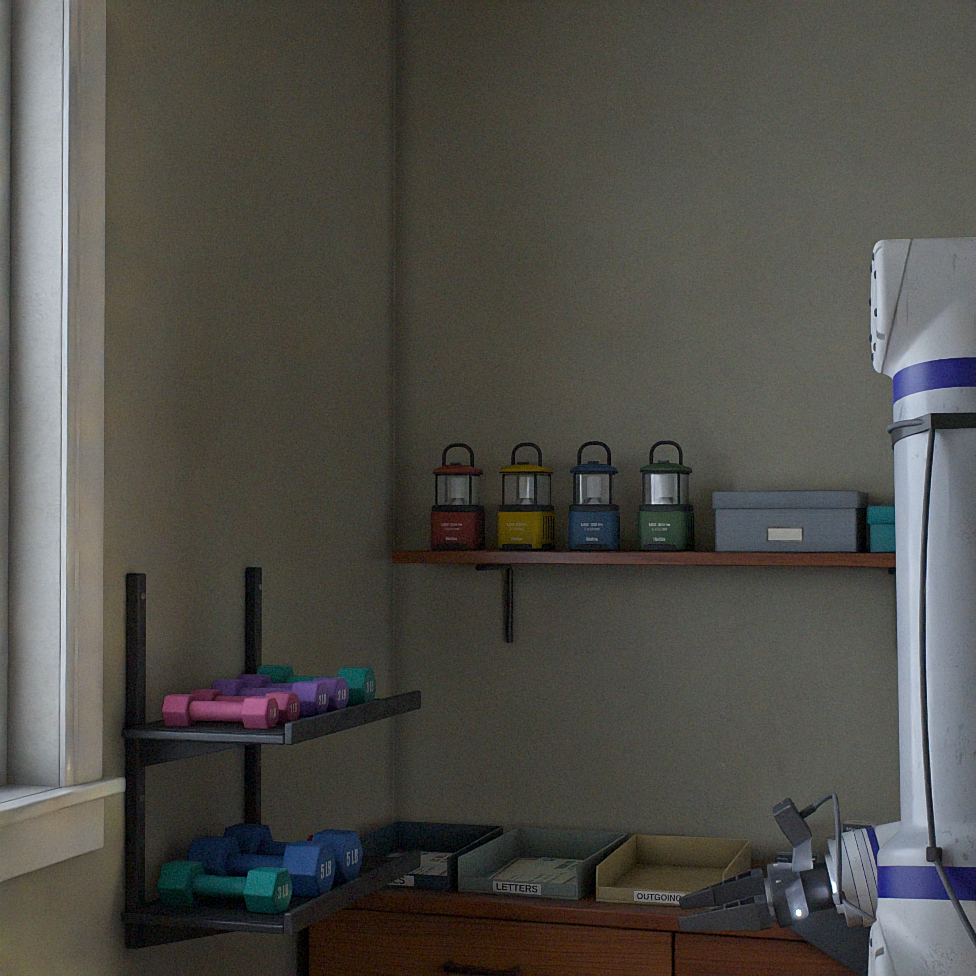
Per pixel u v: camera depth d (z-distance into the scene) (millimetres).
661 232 3169
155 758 2359
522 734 3231
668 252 3165
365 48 3198
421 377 3305
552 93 3237
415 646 3298
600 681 3188
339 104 3082
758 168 3118
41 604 2229
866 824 2960
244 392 2720
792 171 3099
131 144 2395
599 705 3188
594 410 3201
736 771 3109
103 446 2296
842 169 3073
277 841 2549
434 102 3308
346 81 3113
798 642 3080
